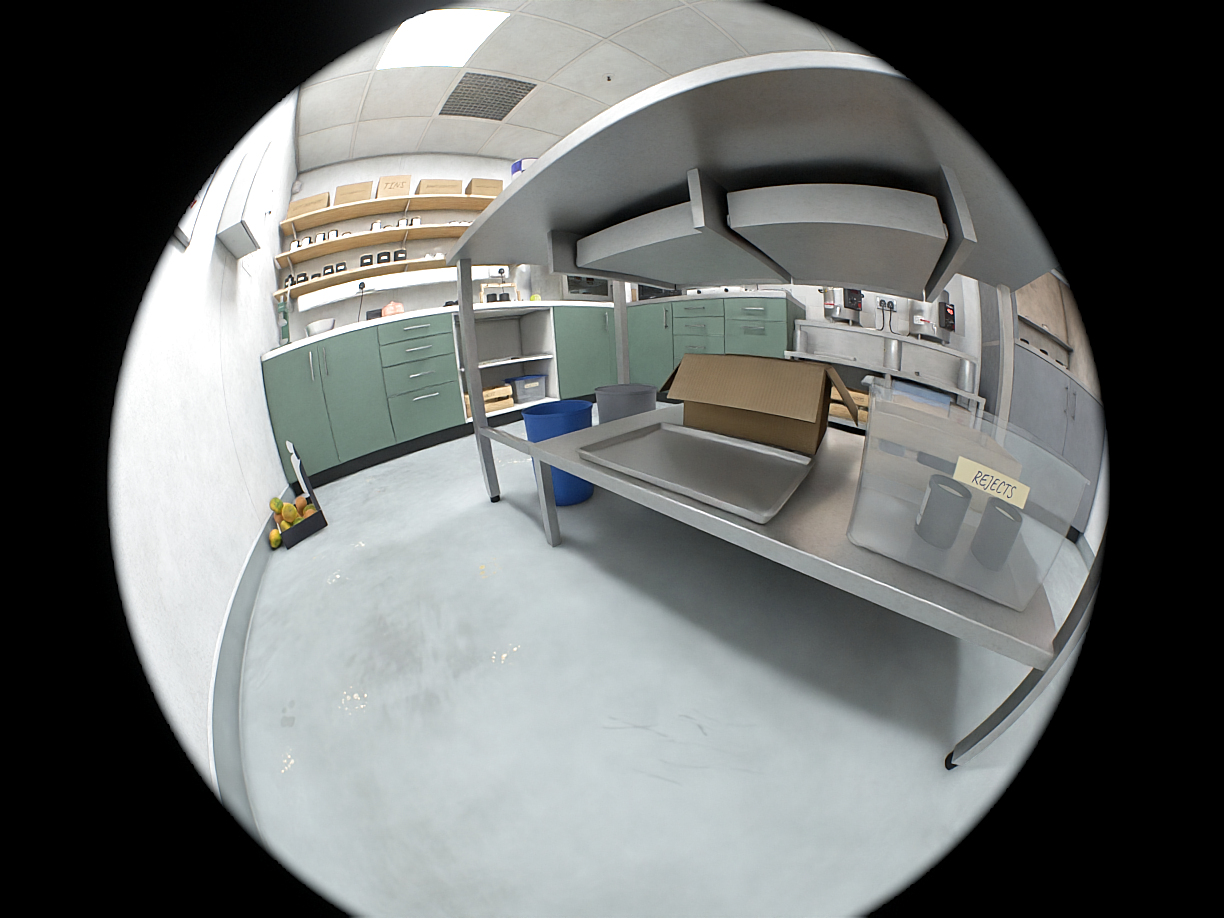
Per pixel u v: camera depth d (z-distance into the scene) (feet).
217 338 1.212
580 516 3.276
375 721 1.115
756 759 0.999
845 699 1.140
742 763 0.998
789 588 2.068
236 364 1.884
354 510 3.585
